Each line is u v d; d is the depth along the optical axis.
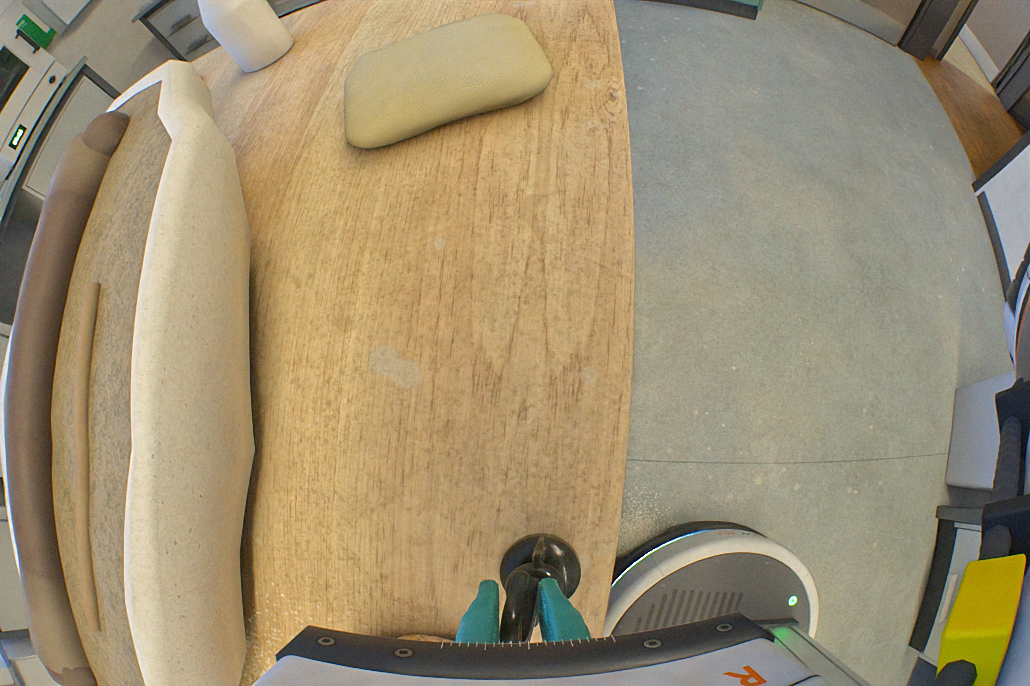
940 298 0.860
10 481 0.103
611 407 0.221
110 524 0.116
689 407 0.965
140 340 0.123
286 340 0.261
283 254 0.277
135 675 0.100
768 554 0.634
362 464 0.236
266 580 0.230
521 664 0.071
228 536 0.183
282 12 1.401
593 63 0.271
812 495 0.858
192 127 0.154
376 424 0.239
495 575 0.212
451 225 0.257
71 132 0.811
